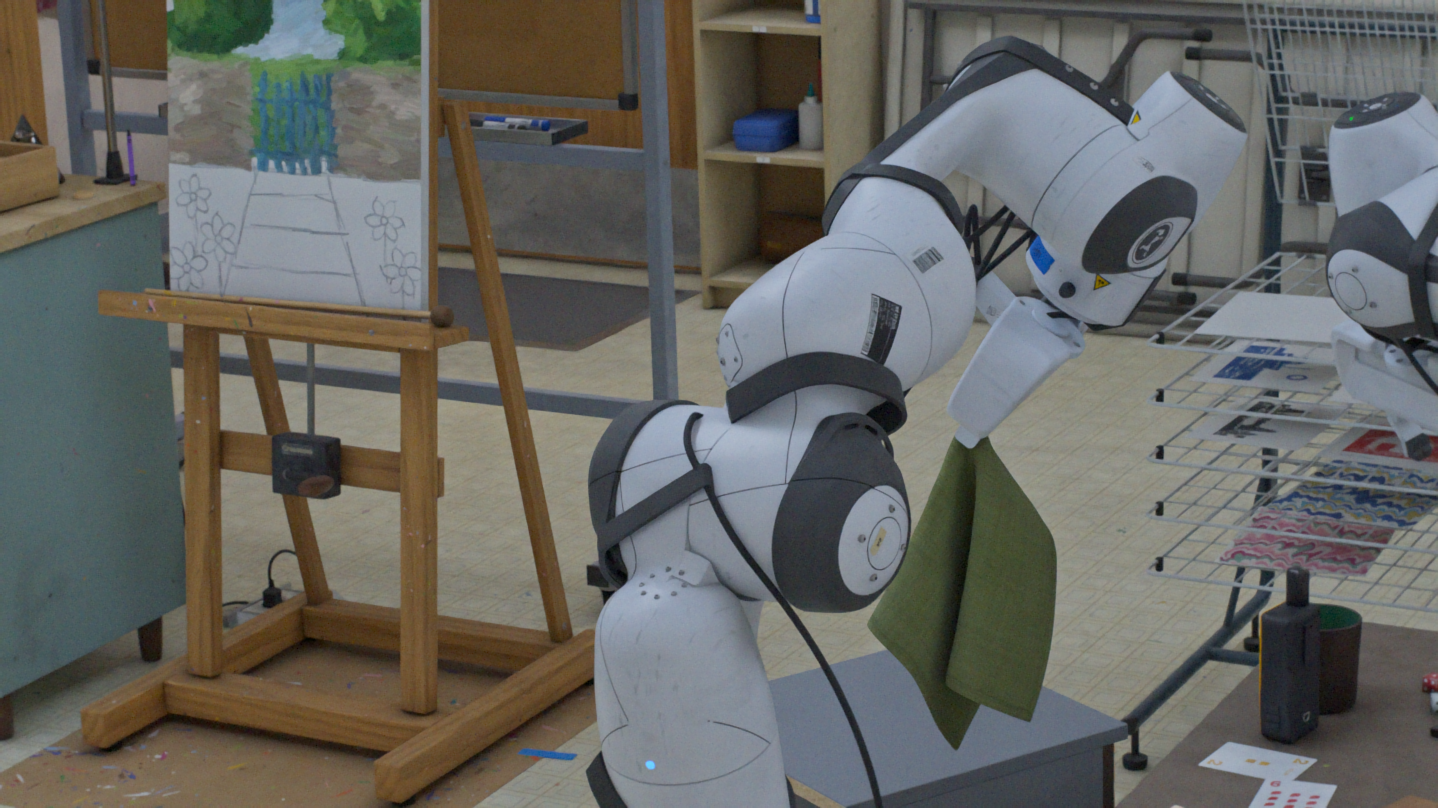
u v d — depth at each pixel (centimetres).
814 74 755.9
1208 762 290.2
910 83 738.6
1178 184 220.8
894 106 738.7
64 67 600.4
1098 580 559.1
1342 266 236.3
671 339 555.1
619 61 545.3
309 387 488.6
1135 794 284.0
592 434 656.4
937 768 289.7
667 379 555.4
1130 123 226.6
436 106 471.5
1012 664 241.4
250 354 515.3
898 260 201.1
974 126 219.4
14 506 493.7
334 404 684.6
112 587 517.1
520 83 555.7
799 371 194.9
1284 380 467.9
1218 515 591.9
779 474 192.8
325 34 473.0
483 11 555.6
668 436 198.5
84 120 602.3
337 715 489.4
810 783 287.3
